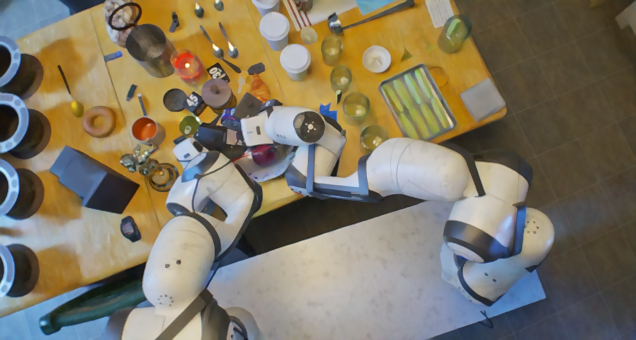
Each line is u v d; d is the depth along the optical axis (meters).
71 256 1.414
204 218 0.877
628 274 2.146
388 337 1.405
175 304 0.769
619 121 2.293
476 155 0.869
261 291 1.430
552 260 2.159
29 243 1.421
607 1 2.395
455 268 1.356
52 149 1.480
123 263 1.415
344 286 1.434
